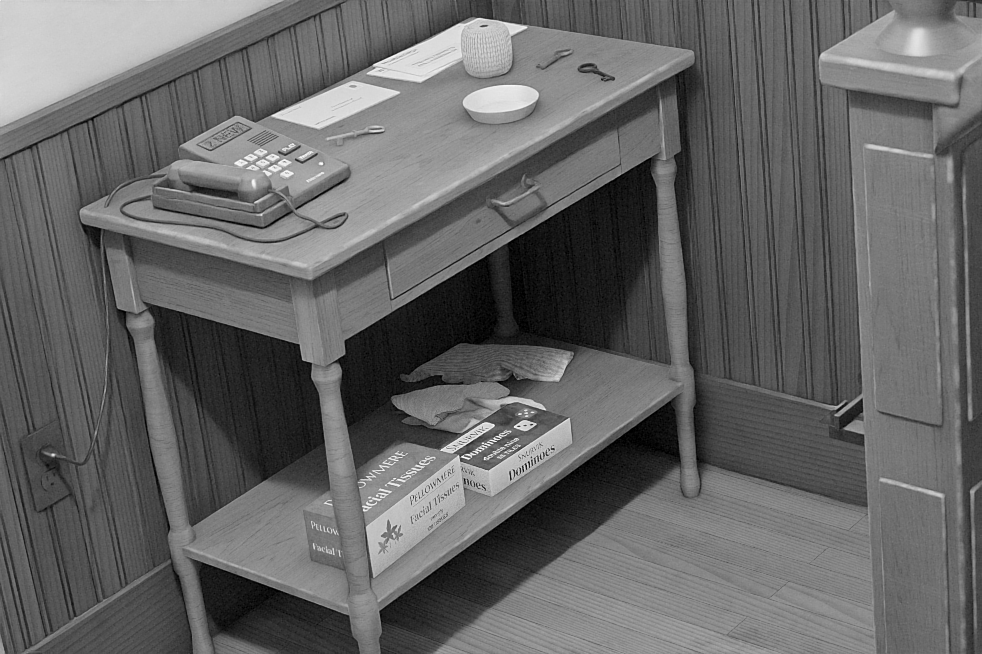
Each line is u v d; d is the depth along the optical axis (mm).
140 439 3504
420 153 3353
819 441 3842
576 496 3976
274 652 3648
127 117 3360
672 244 3731
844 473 3836
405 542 3437
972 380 2447
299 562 3452
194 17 3437
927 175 2347
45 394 3343
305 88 3629
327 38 3644
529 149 3349
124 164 3372
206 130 3489
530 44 3722
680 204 3835
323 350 3132
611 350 4067
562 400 3816
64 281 3332
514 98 3498
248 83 3533
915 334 2436
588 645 3571
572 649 3566
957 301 2396
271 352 3687
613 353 4060
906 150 2355
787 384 3846
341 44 3673
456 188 3241
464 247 3325
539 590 3725
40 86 3241
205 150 3281
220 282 3229
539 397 3834
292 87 3606
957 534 2512
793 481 3913
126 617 3544
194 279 3263
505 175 3364
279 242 3122
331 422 3193
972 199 2369
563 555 3812
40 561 3398
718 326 3890
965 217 2367
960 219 2366
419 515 3455
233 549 3506
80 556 3457
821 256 3695
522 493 3561
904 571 2574
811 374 3807
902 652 2624
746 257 3794
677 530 3842
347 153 3385
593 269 4016
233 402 3642
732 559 3745
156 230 3214
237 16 3503
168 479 3486
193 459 3599
